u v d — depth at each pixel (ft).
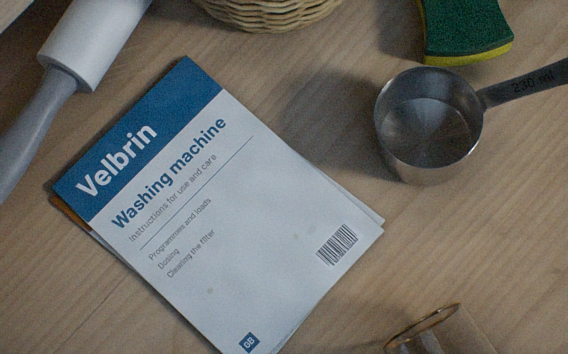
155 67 3.142
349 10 3.163
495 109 3.052
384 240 2.959
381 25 3.144
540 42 3.104
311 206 2.977
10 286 2.974
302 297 2.905
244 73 3.122
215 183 3.010
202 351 2.896
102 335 2.922
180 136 3.055
